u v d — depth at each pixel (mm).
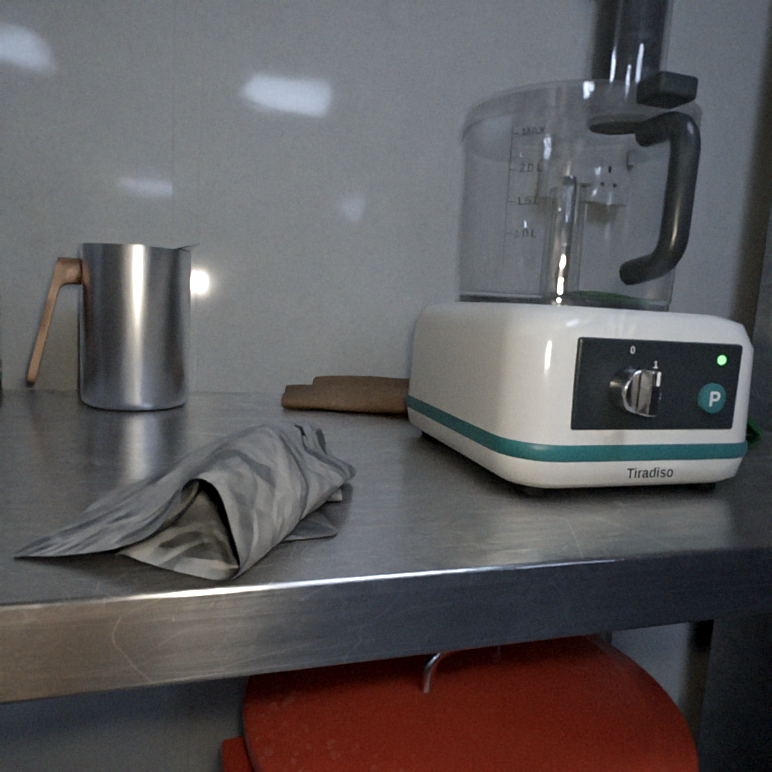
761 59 1036
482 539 356
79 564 293
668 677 1171
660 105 446
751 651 1028
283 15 809
